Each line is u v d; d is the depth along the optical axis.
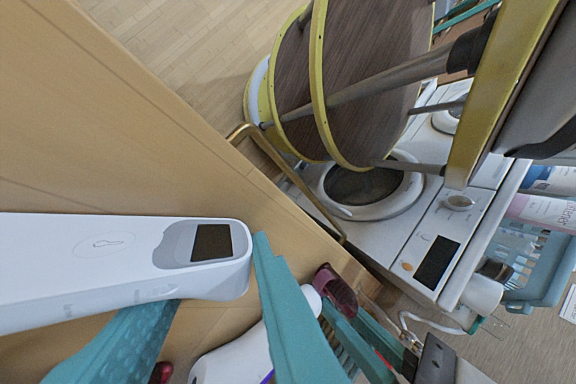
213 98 0.672
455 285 0.300
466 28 1.010
